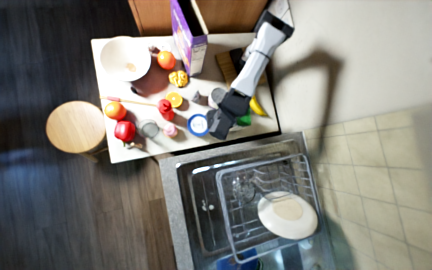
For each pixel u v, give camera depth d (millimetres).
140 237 1399
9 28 1353
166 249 1430
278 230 540
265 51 469
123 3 1560
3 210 1232
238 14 875
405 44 403
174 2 601
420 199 420
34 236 1255
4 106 1295
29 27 1383
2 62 1321
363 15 475
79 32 1457
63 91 1388
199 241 633
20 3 1386
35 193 1282
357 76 519
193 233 632
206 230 648
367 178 535
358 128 534
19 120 1306
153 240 1417
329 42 586
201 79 876
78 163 1359
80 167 1360
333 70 591
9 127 1289
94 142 1002
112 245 1352
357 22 492
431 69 371
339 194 646
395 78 432
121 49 763
